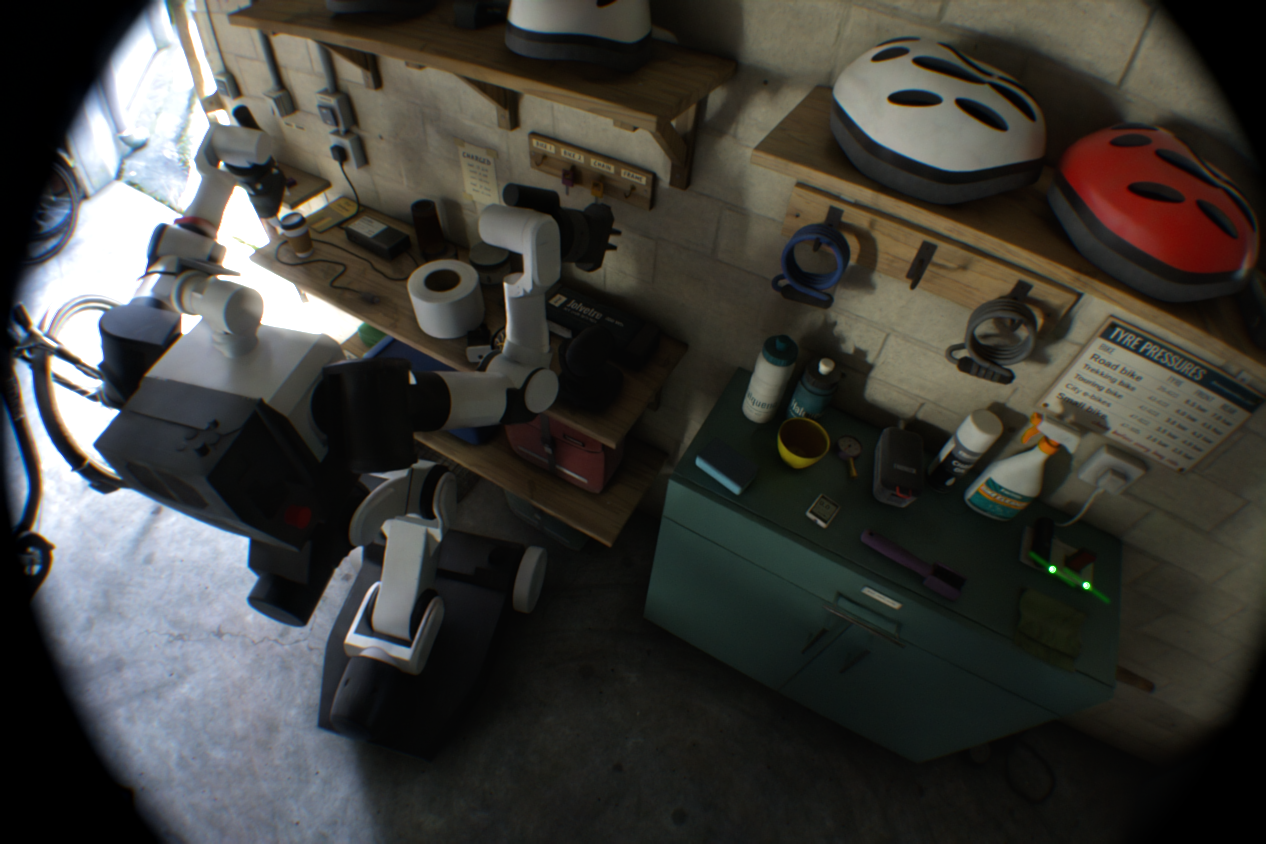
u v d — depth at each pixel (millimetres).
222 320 661
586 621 1784
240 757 1430
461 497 2015
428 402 786
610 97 722
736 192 1012
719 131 948
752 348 1249
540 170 1172
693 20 838
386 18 884
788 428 1143
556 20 683
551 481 1604
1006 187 604
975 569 1032
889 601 1017
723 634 1510
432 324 1249
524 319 928
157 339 753
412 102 1227
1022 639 950
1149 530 1043
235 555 1795
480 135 1203
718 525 1130
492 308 1355
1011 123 563
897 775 1566
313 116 1421
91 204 2991
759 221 1030
